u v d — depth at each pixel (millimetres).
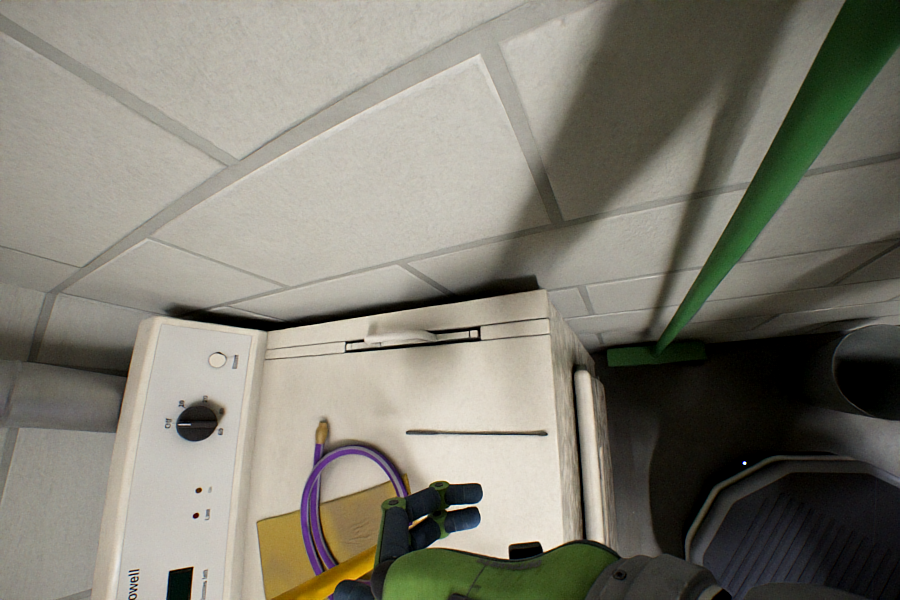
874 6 87
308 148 220
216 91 173
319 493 479
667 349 928
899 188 241
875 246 350
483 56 161
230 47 150
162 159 221
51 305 508
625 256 393
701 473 959
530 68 165
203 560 482
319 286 490
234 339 587
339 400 509
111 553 416
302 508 461
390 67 165
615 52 154
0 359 412
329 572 233
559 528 330
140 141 203
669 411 1043
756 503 699
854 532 600
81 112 176
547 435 359
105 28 134
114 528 426
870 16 89
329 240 350
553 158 231
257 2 131
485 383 408
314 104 186
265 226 319
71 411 450
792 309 631
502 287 501
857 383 815
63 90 161
